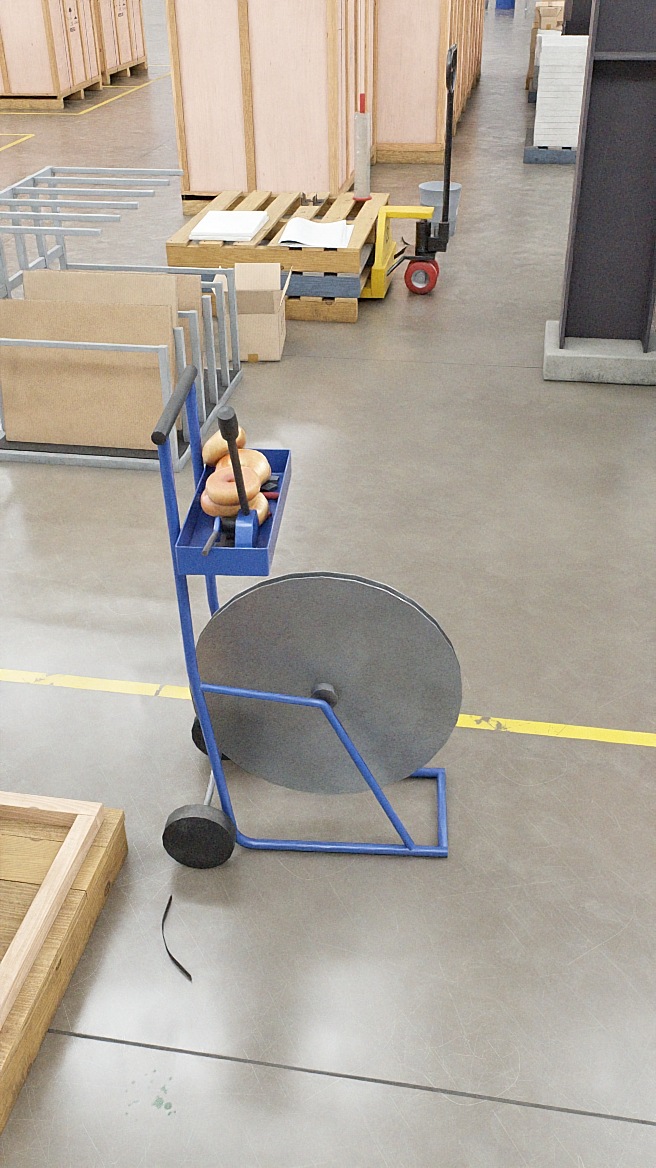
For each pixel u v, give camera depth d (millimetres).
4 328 4081
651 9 4171
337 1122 1893
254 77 6955
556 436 4306
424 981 2138
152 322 3972
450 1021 2061
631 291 4751
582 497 3863
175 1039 2037
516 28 18220
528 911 2283
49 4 11127
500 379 4830
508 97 11798
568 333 4899
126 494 3935
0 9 11107
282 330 5134
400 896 2322
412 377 4865
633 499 3844
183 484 3996
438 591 3349
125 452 4145
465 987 2125
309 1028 2052
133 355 4032
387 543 3605
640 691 2911
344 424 4436
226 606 2266
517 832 2477
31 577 3455
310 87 6928
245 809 2553
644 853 2417
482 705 2871
